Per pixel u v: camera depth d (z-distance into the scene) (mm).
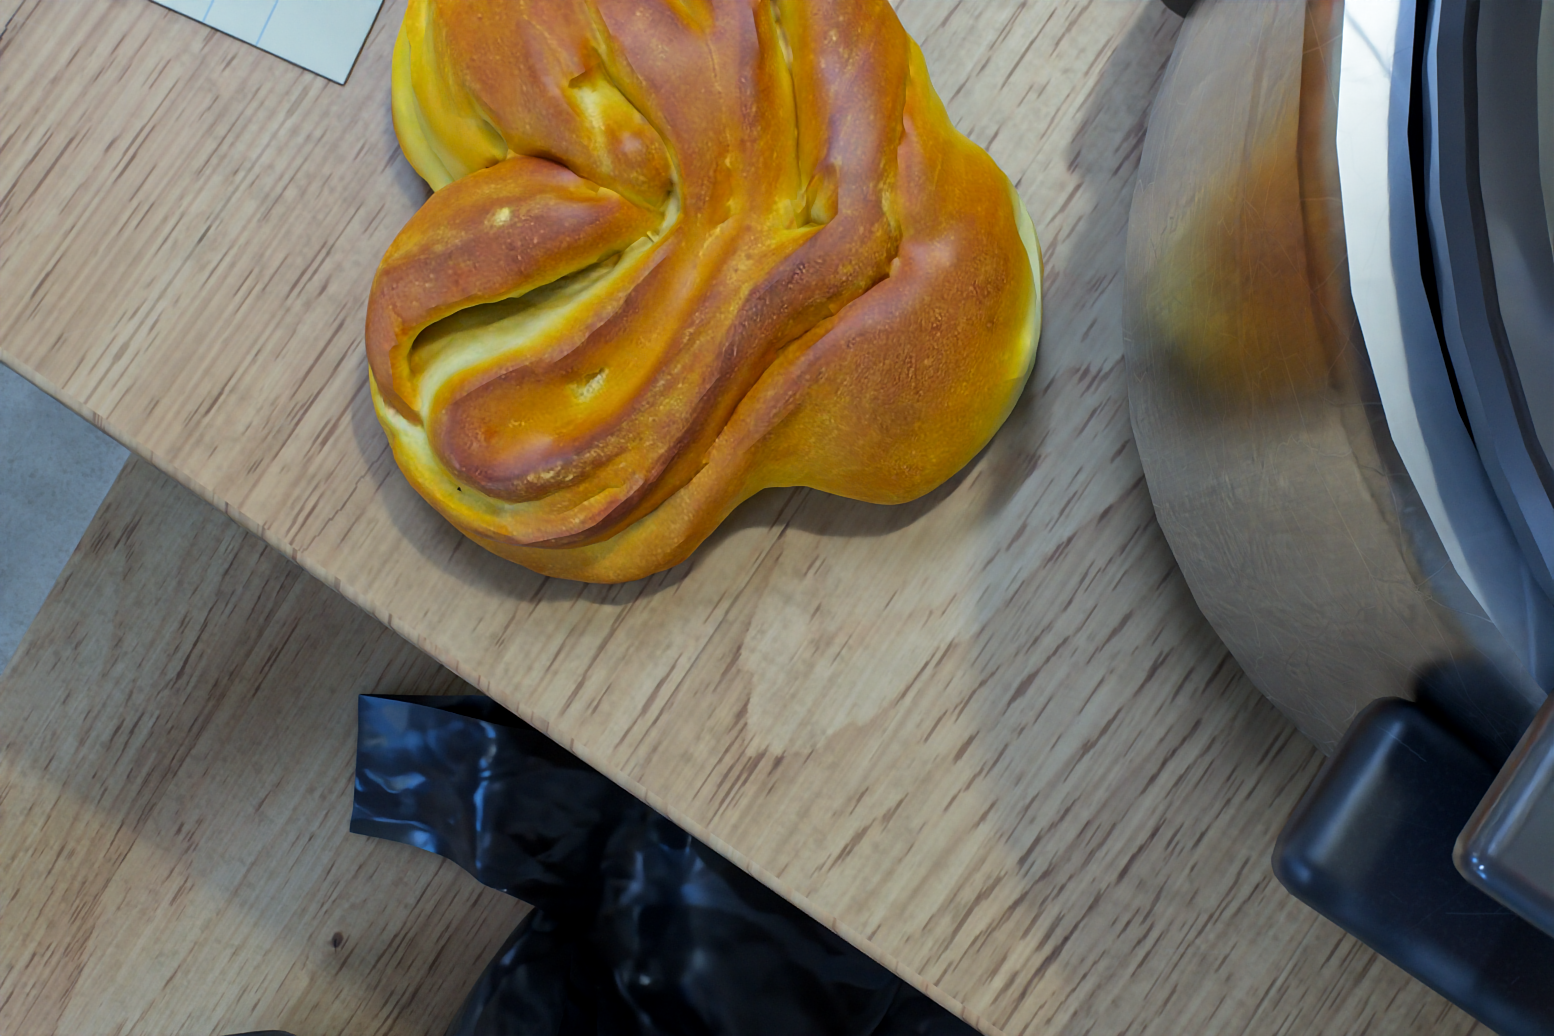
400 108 400
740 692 409
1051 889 406
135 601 704
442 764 678
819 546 411
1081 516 412
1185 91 349
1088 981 405
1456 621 251
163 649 703
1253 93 286
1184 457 347
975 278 376
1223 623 370
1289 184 262
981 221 378
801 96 376
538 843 662
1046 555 412
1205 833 407
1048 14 420
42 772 700
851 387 374
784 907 659
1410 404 248
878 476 387
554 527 382
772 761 408
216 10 418
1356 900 278
